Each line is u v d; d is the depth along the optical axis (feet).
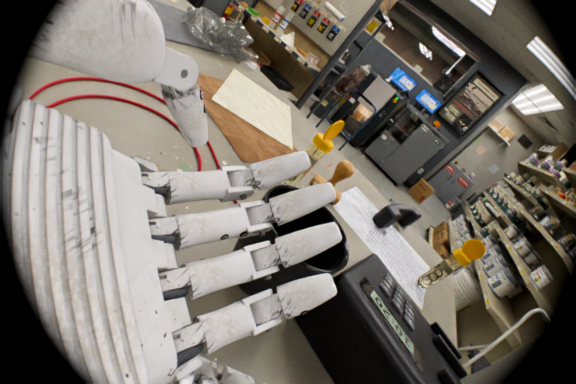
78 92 0.862
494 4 9.369
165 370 0.203
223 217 0.361
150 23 0.210
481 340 5.983
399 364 0.590
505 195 9.167
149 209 0.281
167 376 0.207
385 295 0.853
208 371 0.309
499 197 9.817
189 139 0.350
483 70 13.807
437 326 1.069
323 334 0.711
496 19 10.321
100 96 0.912
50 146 0.173
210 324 0.283
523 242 6.002
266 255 0.370
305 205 0.403
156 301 0.230
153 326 0.211
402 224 1.975
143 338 0.192
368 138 16.087
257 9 8.850
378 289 0.843
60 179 0.174
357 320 0.650
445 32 14.572
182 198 0.350
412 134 14.278
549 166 8.217
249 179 0.414
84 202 0.186
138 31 0.205
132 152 0.847
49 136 0.175
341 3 7.348
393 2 7.667
